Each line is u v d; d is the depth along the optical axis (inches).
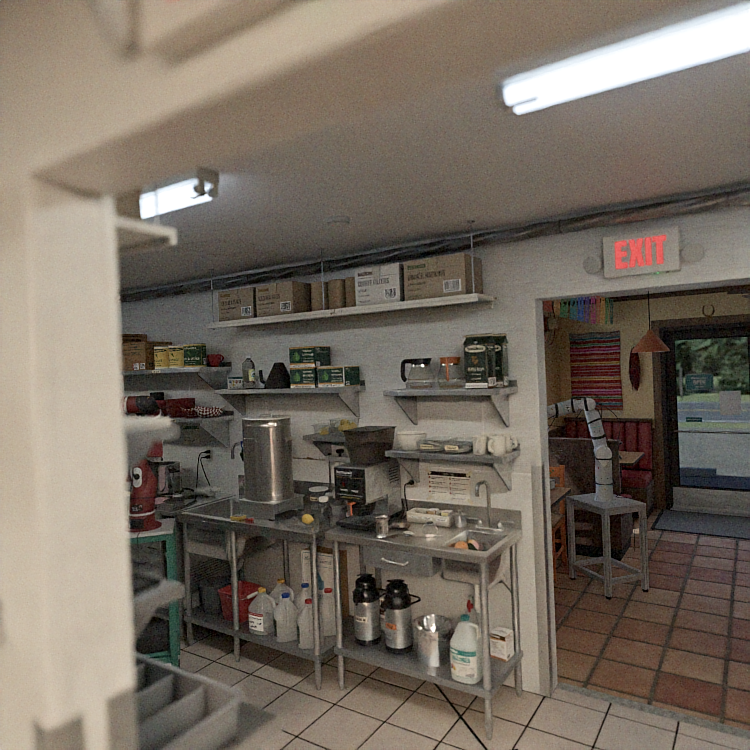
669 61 50.14
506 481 120.93
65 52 33.60
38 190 36.70
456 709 116.18
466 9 21.00
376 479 127.93
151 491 130.75
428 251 129.57
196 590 160.38
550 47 23.77
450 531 122.25
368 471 125.41
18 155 36.80
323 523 132.64
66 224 38.24
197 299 176.39
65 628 37.35
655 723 110.51
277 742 109.37
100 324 40.02
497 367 118.93
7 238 37.82
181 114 28.53
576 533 207.09
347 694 124.64
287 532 128.42
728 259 101.19
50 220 37.38
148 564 155.28
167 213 102.52
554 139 75.35
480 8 20.97
